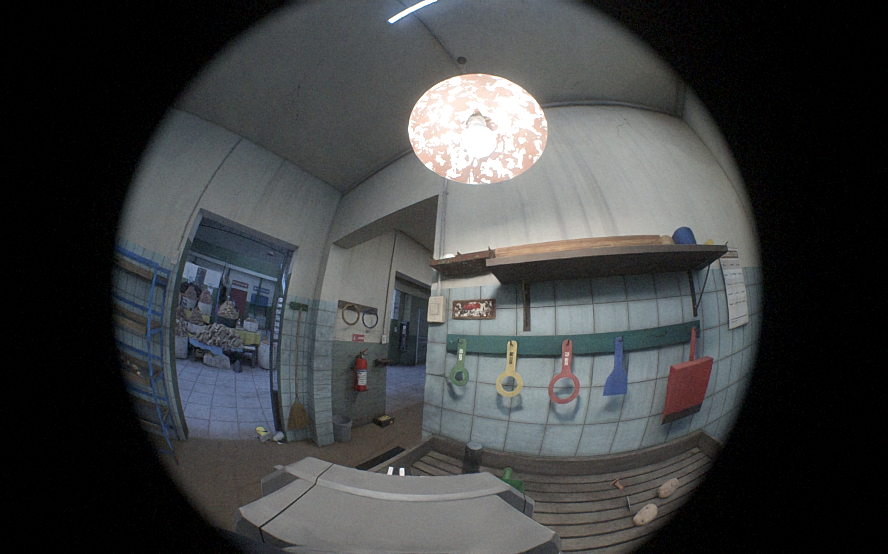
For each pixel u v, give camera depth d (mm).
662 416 217
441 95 203
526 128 249
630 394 348
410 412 2671
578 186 601
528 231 706
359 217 1506
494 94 194
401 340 7082
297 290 1537
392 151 1433
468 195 915
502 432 571
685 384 162
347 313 2053
